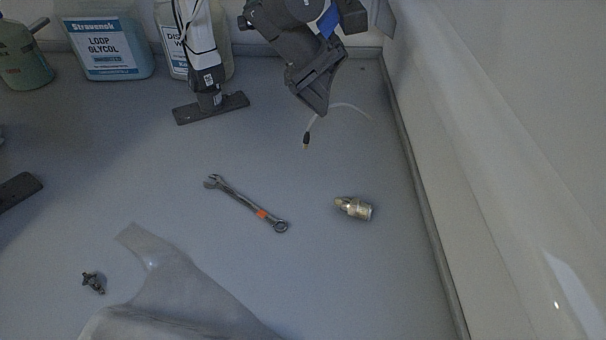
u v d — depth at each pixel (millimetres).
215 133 812
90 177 706
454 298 509
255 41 1076
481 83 454
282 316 507
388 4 873
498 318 407
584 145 288
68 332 488
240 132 815
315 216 640
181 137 800
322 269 562
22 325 495
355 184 699
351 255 581
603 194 269
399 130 813
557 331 263
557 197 313
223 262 570
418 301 525
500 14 419
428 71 555
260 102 906
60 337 483
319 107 540
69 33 866
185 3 631
